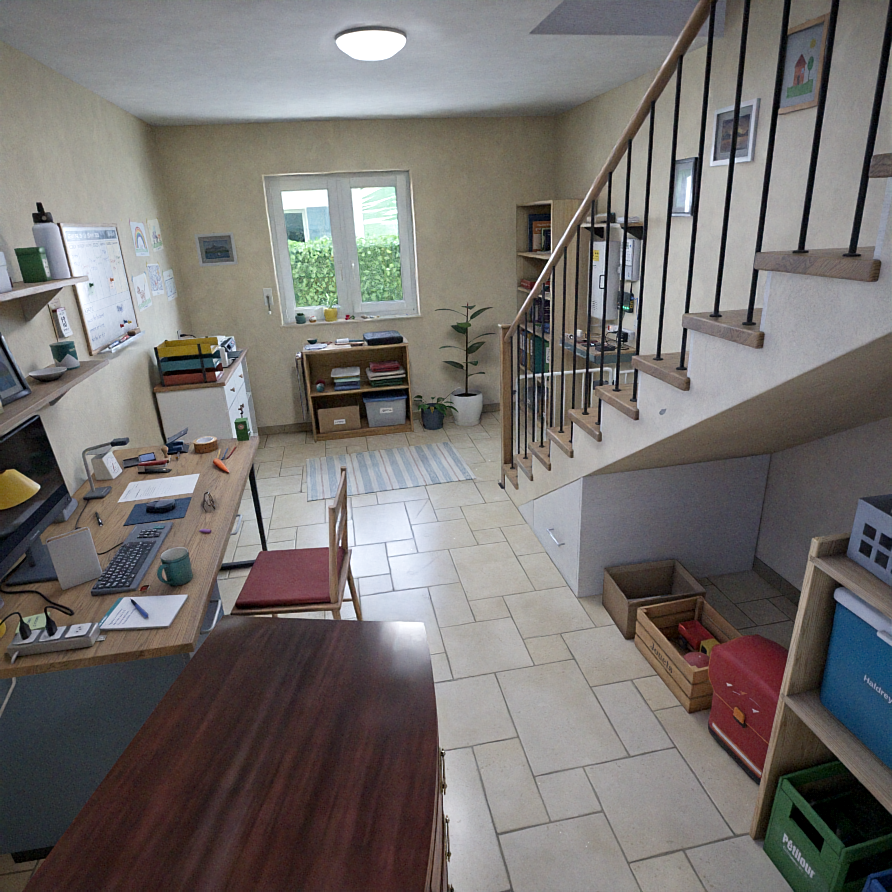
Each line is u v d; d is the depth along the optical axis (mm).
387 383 5144
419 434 5243
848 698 1409
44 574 1900
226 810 824
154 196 4296
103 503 2425
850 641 1382
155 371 3915
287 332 5158
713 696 2054
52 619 1694
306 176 4897
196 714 993
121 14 2152
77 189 2950
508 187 5074
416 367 5474
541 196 5149
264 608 2198
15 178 2353
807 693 1539
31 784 1662
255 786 858
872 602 1238
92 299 2978
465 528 3617
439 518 3754
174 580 1819
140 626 1634
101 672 1579
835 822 1694
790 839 1587
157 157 4474
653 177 3589
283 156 4684
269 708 1000
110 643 1584
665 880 1647
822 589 1427
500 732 2167
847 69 2179
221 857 760
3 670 1504
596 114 4226
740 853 1705
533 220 5109
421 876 728
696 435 1977
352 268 5136
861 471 2332
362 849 764
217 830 796
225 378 3908
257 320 5078
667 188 3455
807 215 1291
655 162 3547
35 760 1637
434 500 3998
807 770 1615
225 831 794
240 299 4995
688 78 3134
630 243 3835
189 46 2585
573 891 1633
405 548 3428
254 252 4889
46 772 1657
